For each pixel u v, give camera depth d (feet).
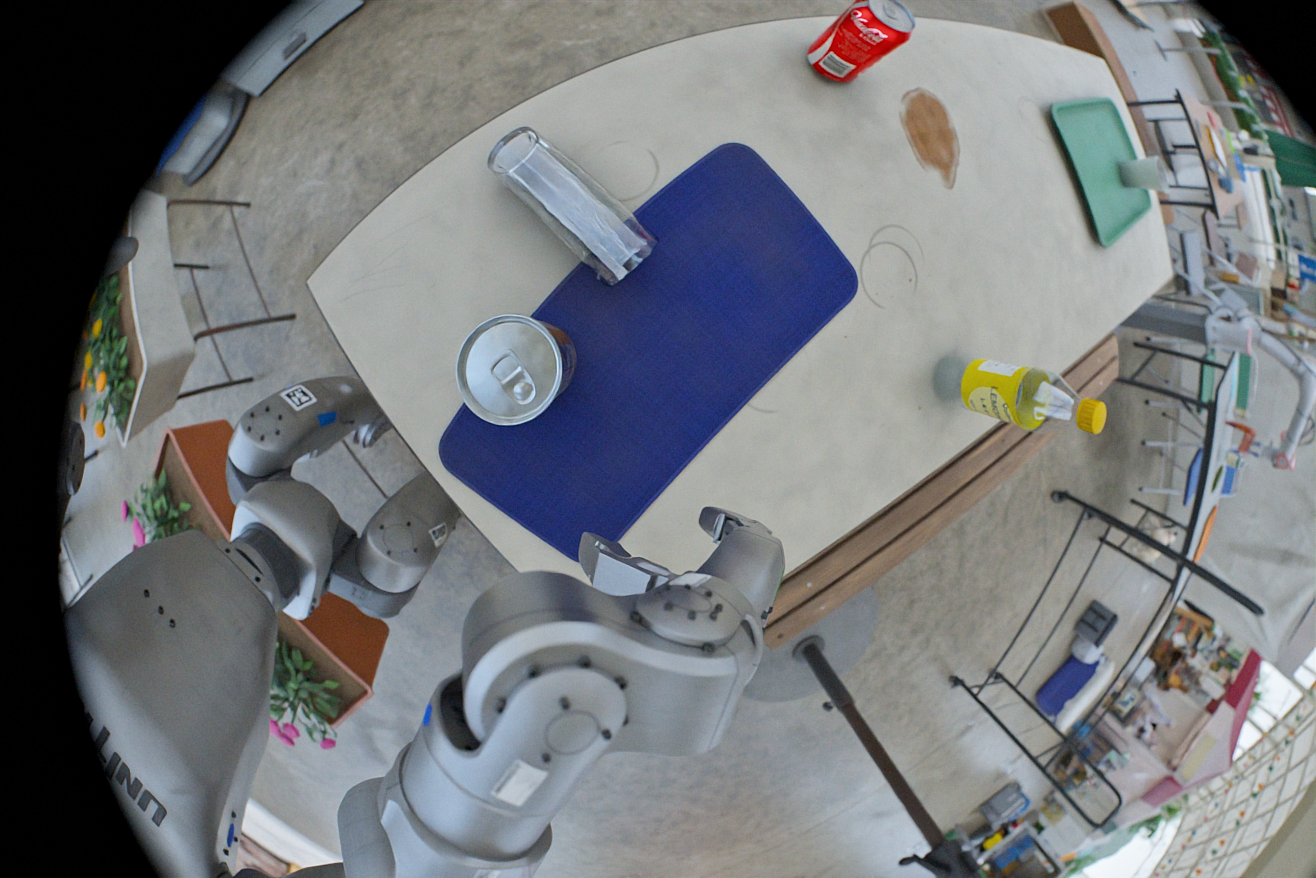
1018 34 0.767
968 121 1.024
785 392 1.331
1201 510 4.104
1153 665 14.374
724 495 1.419
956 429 1.619
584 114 0.763
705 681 0.397
